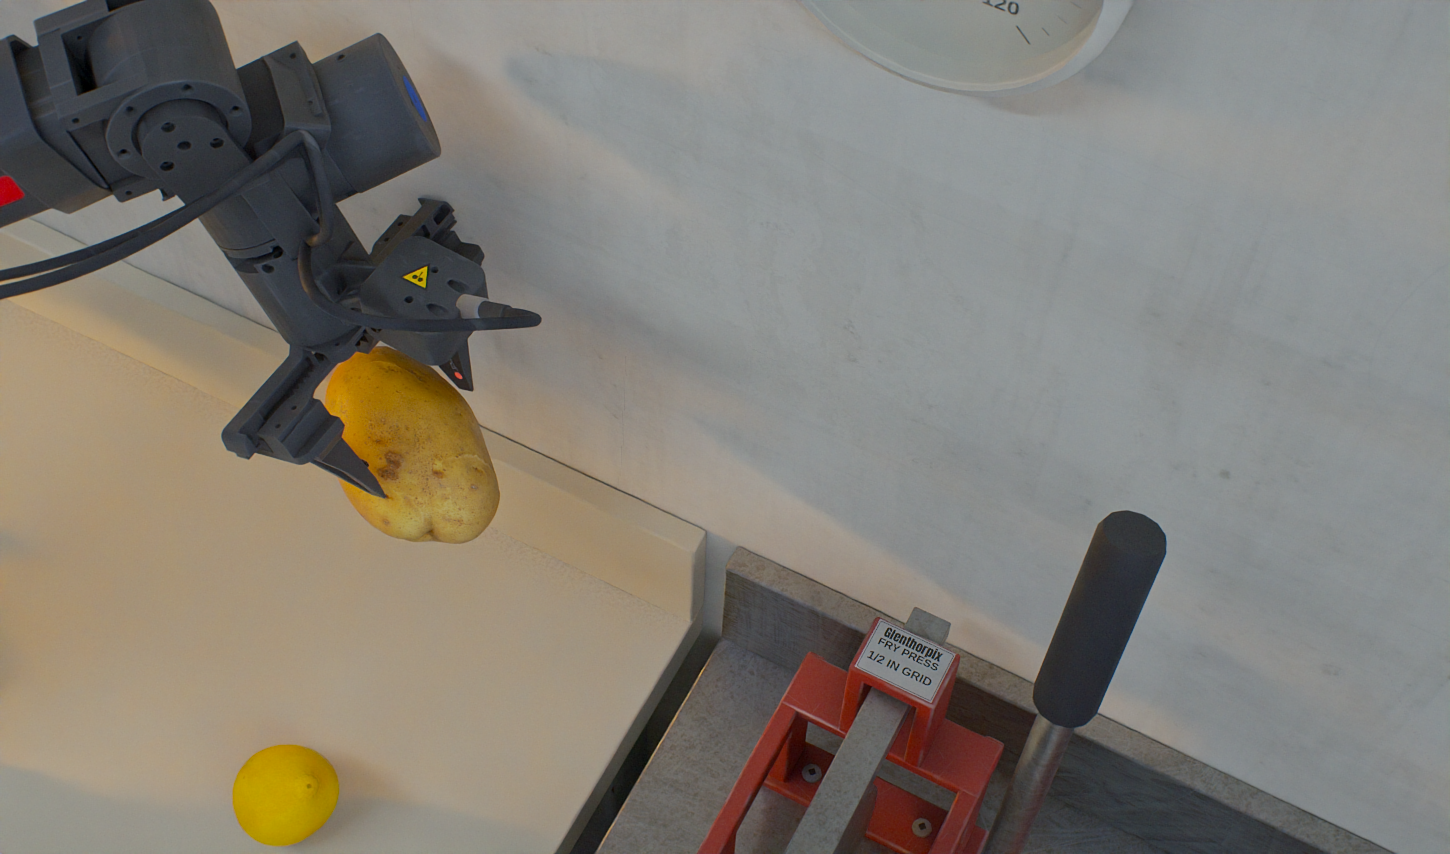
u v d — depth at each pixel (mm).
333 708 1230
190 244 1241
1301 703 1040
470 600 1273
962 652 1163
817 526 1139
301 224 927
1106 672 899
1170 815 1158
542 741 1222
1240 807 1117
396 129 909
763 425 1084
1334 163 752
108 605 1264
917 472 1047
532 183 1012
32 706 1226
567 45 914
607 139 954
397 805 1198
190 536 1293
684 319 1041
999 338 927
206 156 869
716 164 929
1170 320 861
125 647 1249
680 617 1270
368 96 904
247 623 1260
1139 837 1198
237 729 1221
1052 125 806
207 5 884
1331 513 910
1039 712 926
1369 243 774
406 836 1187
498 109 978
